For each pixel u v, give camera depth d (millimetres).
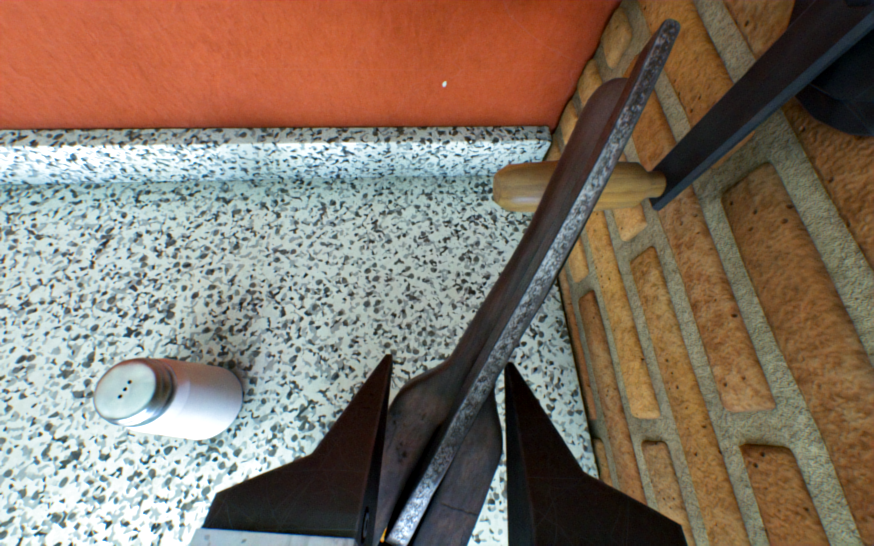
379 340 362
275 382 341
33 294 352
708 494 220
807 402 165
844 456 152
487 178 441
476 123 394
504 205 200
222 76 320
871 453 143
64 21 270
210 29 283
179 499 303
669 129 243
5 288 352
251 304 365
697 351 229
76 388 326
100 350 339
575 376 364
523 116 391
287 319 362
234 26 283
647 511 100
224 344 349
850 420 150
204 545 90
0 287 352
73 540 288
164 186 403
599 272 325
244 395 335
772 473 182
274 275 377
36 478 300
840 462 154
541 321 382
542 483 105
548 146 404
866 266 146
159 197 398
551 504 101
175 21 276
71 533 289
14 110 333
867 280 145
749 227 187
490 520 314
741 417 202
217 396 289
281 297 369
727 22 200
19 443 308
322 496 100
